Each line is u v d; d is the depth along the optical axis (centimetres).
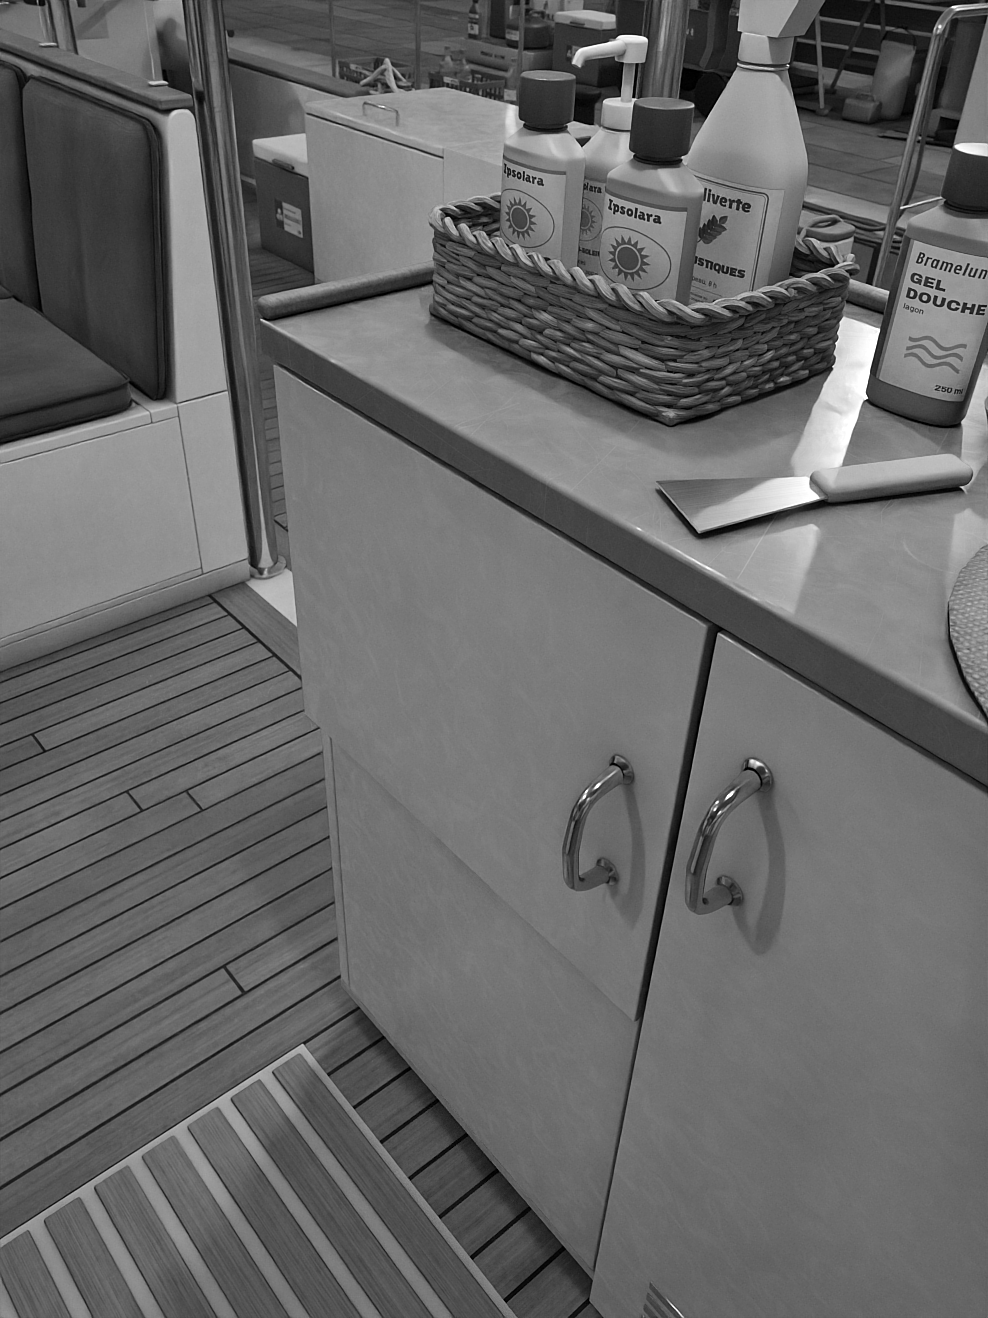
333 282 87.3
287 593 215.3
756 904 64.8
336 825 117.5
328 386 80.5
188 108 489.3
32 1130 125.1
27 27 378.9
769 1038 68.7
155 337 183.0
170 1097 128.9
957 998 55.3
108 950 145.4
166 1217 117.7
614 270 73.8
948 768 50.7
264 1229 116.6
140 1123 126.2
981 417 74.6
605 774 69.3
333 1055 134.1
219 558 210.9
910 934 56.1
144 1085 130.0
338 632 95.1
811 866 59.9
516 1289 113.3
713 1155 79.1
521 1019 99.7
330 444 83.9
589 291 71.0
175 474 195.7
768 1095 71.1
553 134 75.7
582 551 65.2
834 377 79.3
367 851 113.3
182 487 197.9
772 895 63.4
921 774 51.8
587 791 68.8
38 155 195.1
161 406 188.5
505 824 84.8
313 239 347.3
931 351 70.6
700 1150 80.3
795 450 69.4
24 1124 125.7
